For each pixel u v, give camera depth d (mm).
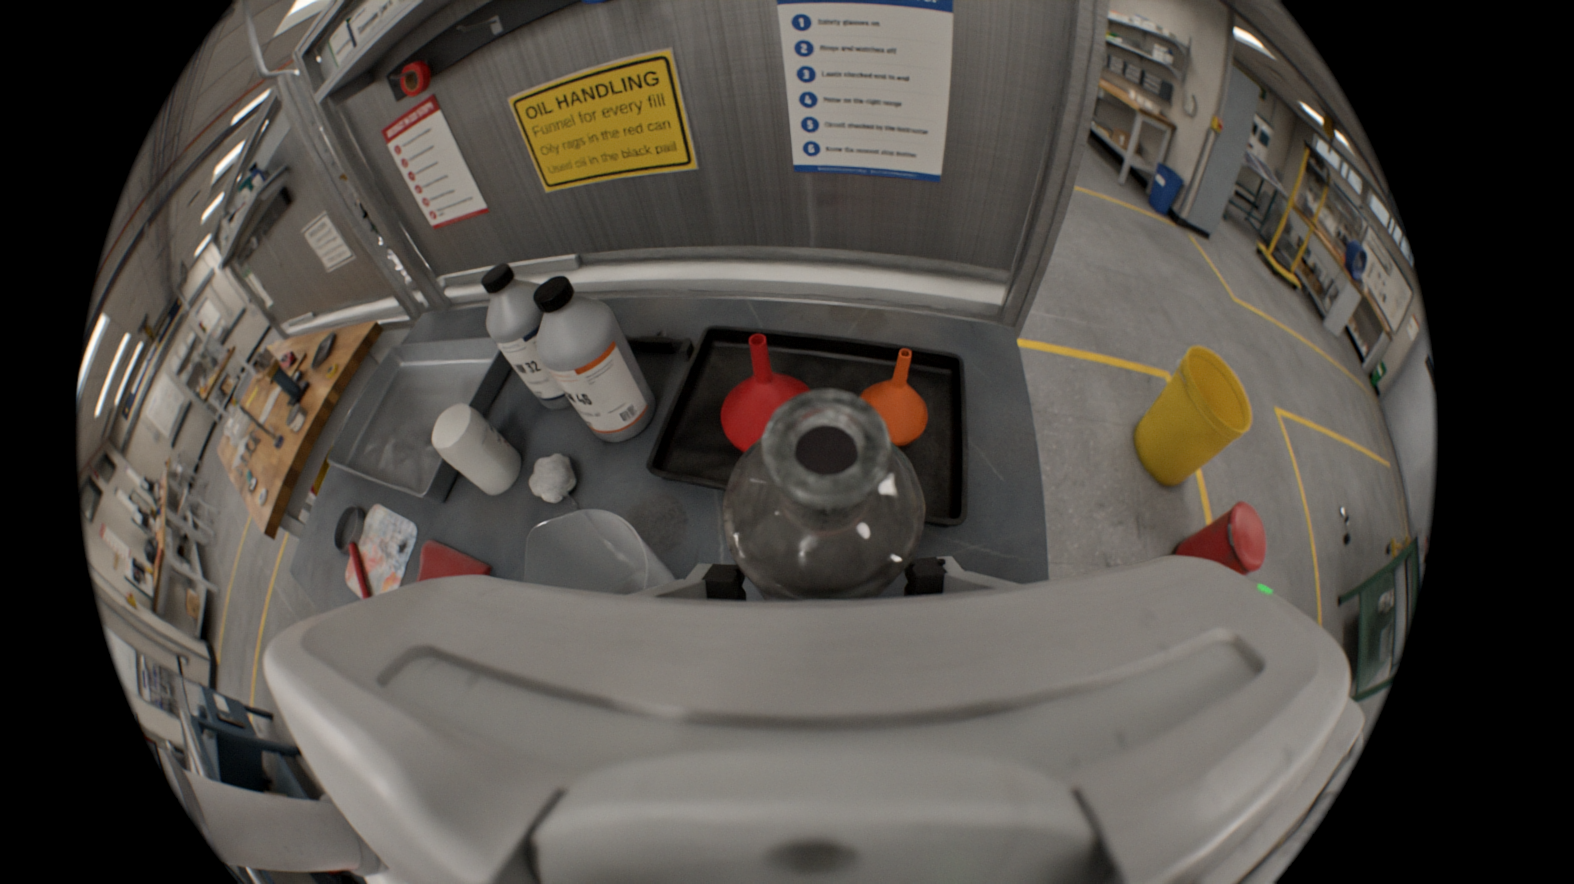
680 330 642
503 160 566
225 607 1273
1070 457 1332
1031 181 445
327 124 381
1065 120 324
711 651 63
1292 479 968
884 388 472
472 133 512
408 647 54
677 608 80
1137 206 2366
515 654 59
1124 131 2463
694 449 520
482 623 68
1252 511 706
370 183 569
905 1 290
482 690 50
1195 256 1979
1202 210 1957
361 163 521
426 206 653
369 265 831
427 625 63
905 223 573
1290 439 1076
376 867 143
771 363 579
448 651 56
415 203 647
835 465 85
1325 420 1008
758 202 600
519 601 80
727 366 585
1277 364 1346
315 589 461
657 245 708
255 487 646
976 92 368
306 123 372
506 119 494
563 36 374
